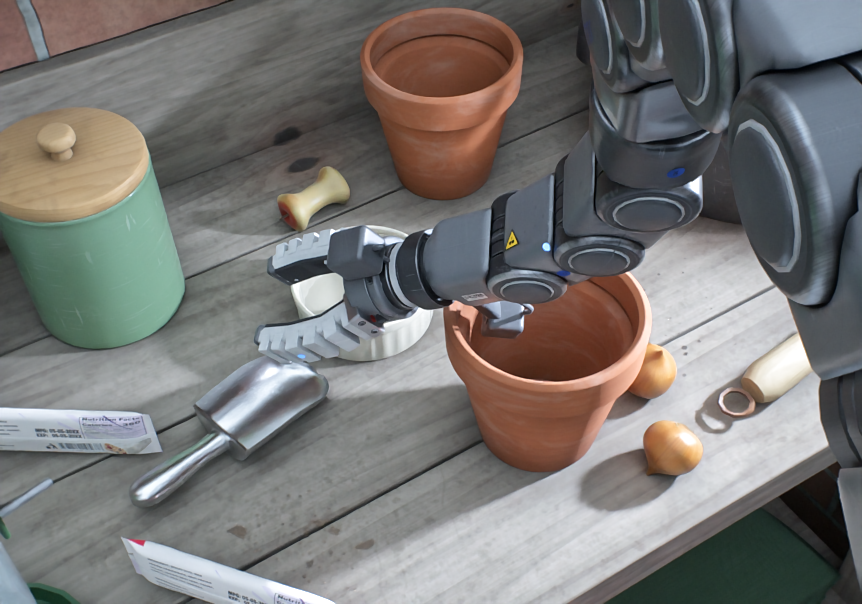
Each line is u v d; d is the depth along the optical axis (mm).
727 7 260
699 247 885
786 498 1580
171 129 912
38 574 700
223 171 960
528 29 1064
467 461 749
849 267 227
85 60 833
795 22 244
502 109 857
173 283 830
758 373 762
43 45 830
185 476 720
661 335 823
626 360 650
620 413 774
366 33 958
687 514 719
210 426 749
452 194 923
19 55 825
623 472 741
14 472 752
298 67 941
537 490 732
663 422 729
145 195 761
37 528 722
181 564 655
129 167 744
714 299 847
